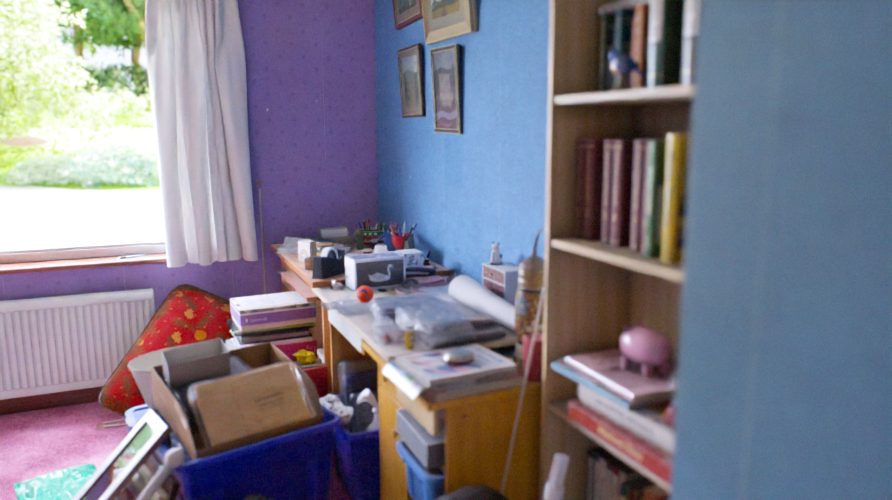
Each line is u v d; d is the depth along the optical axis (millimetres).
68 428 3189
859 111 702
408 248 3130
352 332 2388
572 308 1809
